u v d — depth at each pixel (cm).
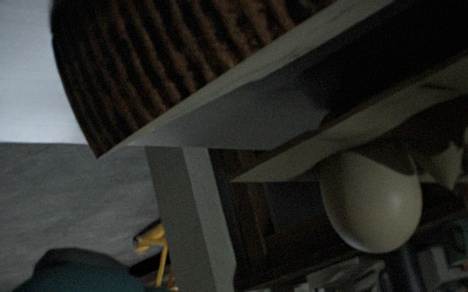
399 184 28.5
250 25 14.1
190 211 204.6
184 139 30.6
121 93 16.9
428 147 29.7
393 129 27.4
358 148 29.1
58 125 25.8
